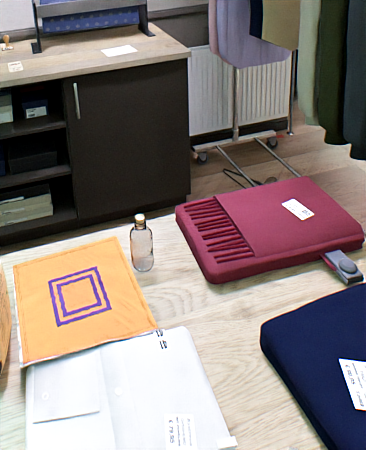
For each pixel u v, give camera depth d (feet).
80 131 6.191
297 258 2.257
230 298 2.128
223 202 2.596
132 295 2.180
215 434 1.535
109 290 2.219
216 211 2.572
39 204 6.567
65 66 5.989
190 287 2.207
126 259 2.406
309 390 1.588
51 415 1.628
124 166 6.532
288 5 5.636
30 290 2.257
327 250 2.290
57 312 2.119
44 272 2.364
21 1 7.224
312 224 2.368
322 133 9.019
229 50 6.795
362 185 7.338
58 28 6.698
